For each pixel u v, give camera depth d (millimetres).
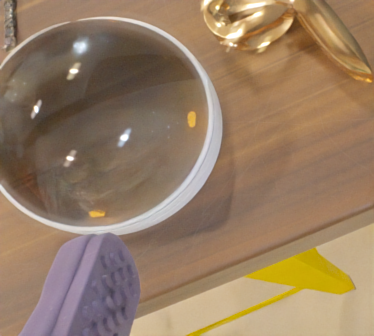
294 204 294
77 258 153
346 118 297
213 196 301
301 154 297
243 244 295
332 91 300
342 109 298
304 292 1308
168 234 302
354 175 292
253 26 290
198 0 319
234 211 298
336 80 300
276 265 847
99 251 155
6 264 313
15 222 316
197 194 303
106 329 145
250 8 312
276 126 302
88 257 153
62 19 330
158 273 299
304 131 299
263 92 305
